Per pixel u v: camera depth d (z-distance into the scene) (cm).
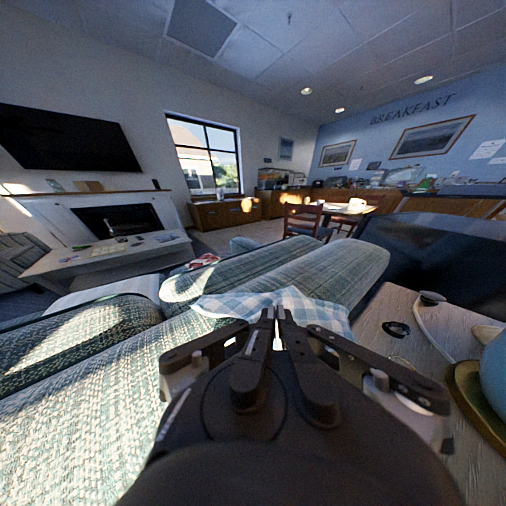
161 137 201.9
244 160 291.8
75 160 164.6
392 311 25.4
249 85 207.7
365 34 140.2
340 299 22.2
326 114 300.0
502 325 22.5
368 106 272.9
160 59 162.3
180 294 22.0
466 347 19.7
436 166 256.1
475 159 225.9
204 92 203.4
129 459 8.9
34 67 129.1
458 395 14.6
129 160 190.1
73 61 137.9
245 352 6.7
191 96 197.8
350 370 7.0
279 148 322.1
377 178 302.7
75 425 9.7
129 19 123.5
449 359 17.7
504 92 189.9
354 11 121.2
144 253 122.4
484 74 193.9
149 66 164.7
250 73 185.5
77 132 155.6
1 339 15.5
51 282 96.6
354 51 158.1
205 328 16.0
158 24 127.5
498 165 214.6
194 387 5.4
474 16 127.0
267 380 5.6
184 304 21.0
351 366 6.9
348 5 117.1
